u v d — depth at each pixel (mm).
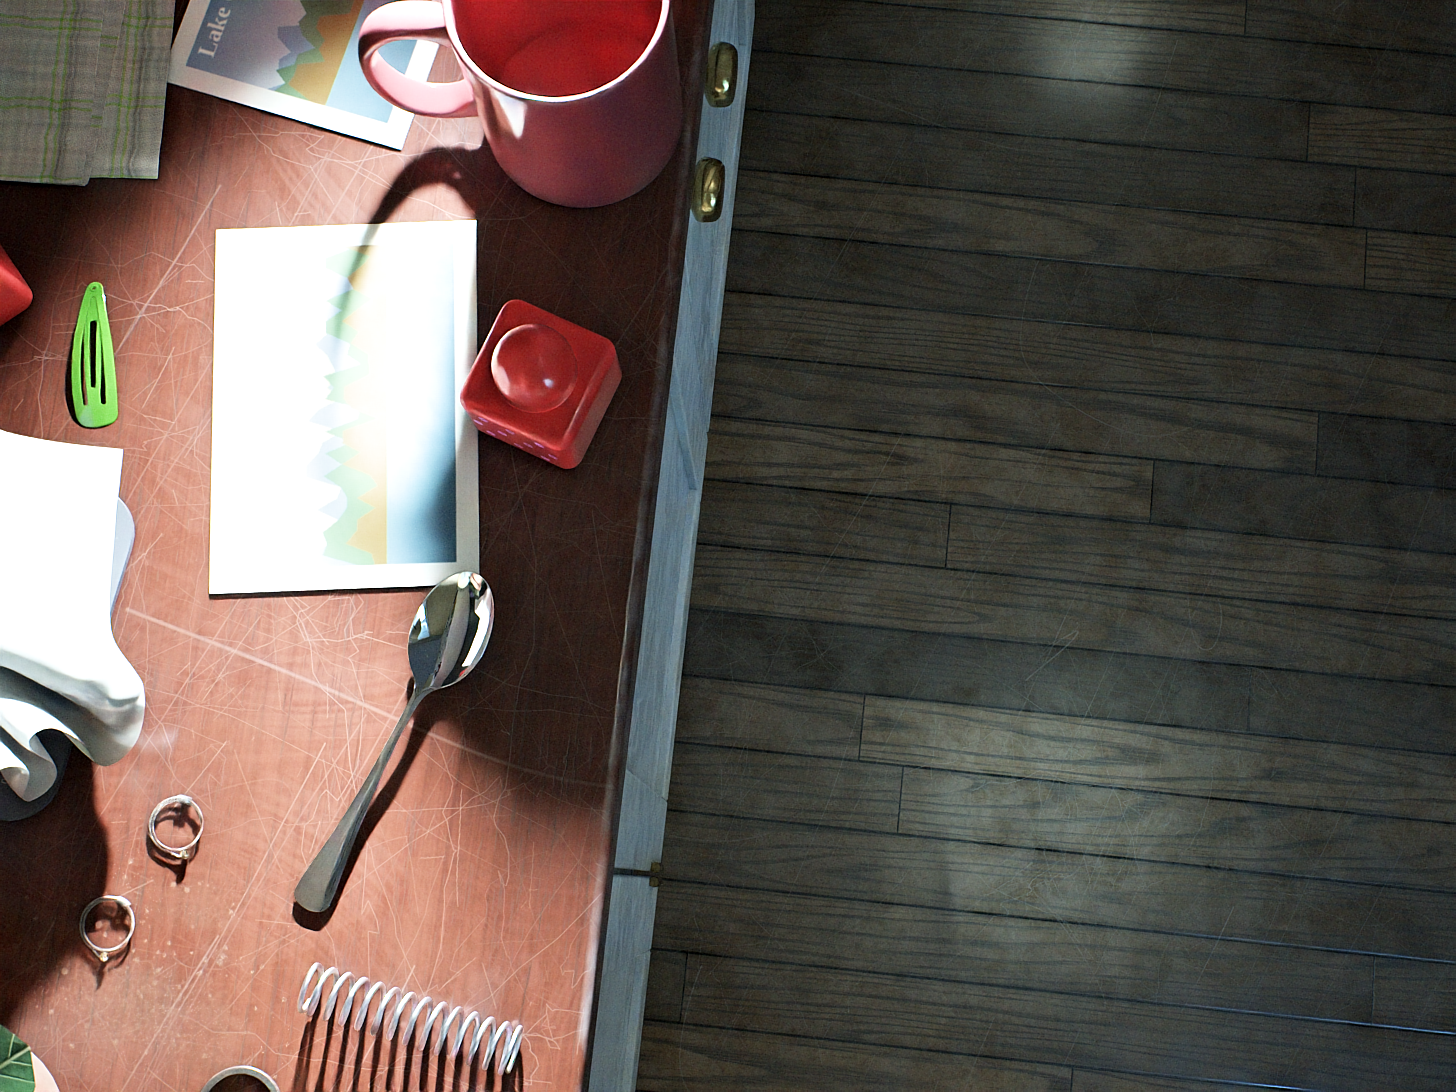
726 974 1457
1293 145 1578
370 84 673
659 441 699
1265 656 1498
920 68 1594
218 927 662
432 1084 651
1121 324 1551
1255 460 1528
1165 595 1508
